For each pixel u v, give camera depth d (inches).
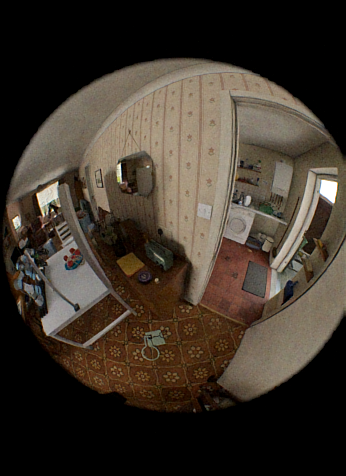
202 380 15.97
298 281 26.36
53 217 98.84
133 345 30.42
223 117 11.13
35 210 63.50
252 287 58.44
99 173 52.20
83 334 25.06
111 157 37.27
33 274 11.91
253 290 56.48
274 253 67.31
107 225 54.75
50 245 54.77
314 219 58.81
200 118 13.66
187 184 24.15
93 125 22.36
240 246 94.13
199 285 39.59
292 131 14.59
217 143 15.55
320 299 7.12
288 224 55.69
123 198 45.12
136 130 22.87
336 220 9.22
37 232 64.27
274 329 18.07
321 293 7.72
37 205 65.22
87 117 13.02
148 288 27.05
